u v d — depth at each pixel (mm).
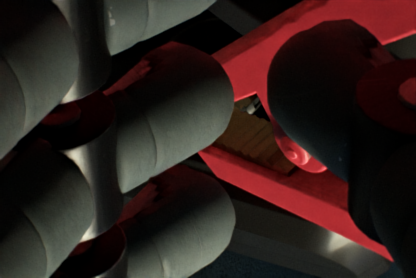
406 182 118
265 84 219
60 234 119
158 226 143
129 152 129
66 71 112
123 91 132
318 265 325
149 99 132
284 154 225
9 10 108
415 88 127
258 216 305
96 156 125
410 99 125
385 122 122
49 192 119
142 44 322
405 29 181
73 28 114
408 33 181
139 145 130
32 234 116
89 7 115
